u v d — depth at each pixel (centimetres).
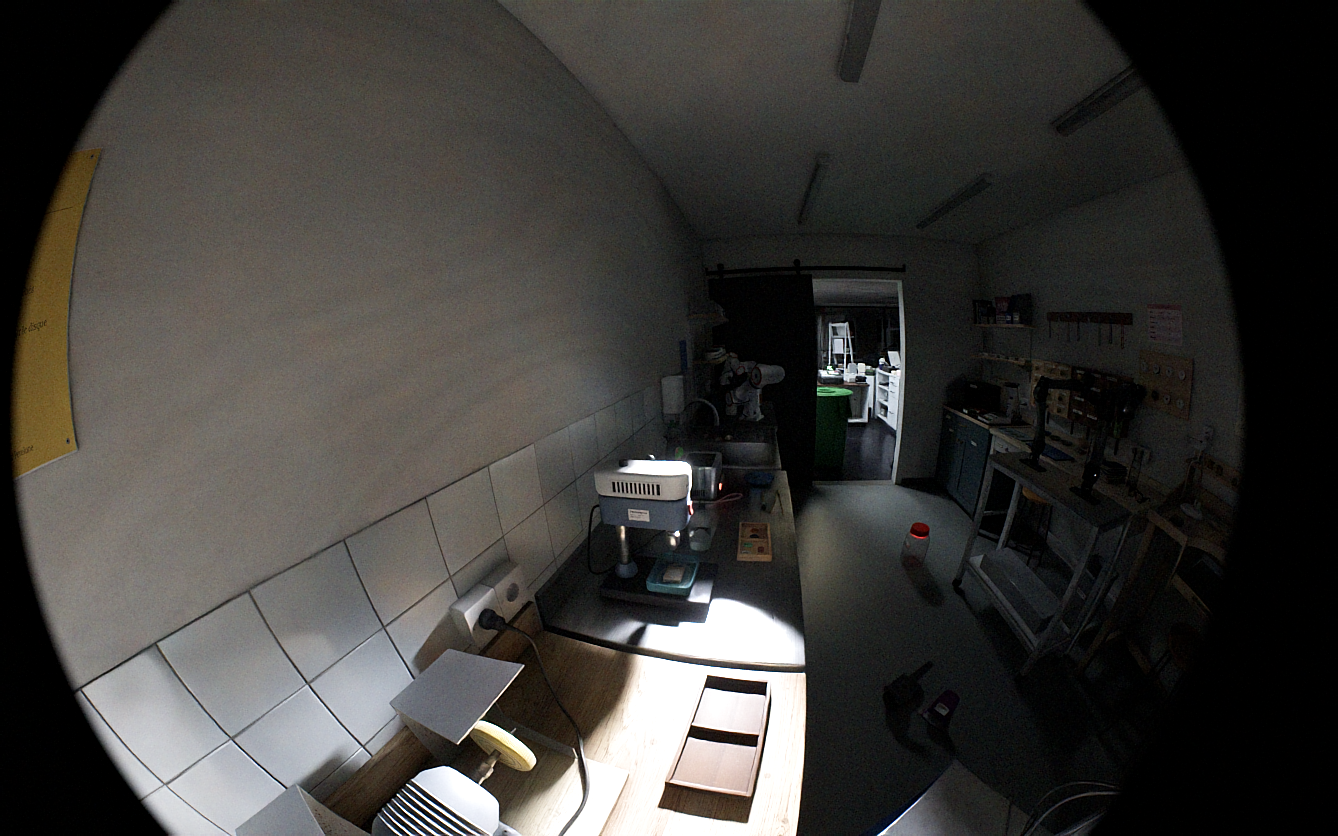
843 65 62.1
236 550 19.9
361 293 36.7
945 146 90.1
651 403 156.7
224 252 17.5
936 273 237.9
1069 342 108.0
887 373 474.7
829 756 80.0
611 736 44.0
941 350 253.1
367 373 38.9
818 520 263.5
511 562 63.7
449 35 36.1
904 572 174.4
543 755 38.3
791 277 290.3
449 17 33.8
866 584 175.7
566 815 27.7
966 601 128.3
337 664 28.4
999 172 87.3
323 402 32.7
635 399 137.1
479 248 57.8
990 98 43.9
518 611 66.7
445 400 52.7
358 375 37.5
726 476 155.1
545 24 55.8
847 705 101.1
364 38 21.7
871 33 42.0
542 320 78.7
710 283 318.3
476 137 51.7
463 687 31.2
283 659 21.4
